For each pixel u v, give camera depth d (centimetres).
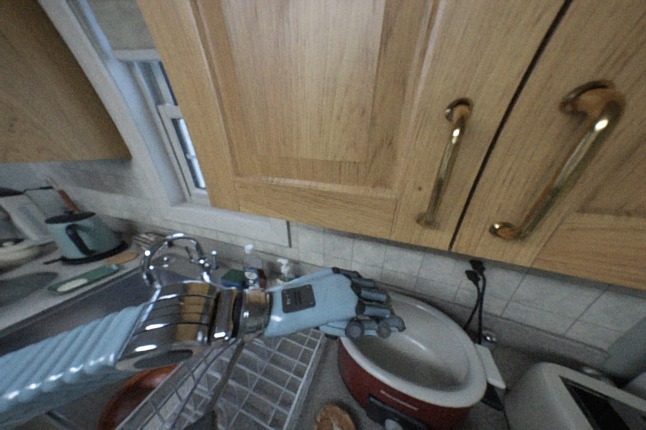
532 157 19.6
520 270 53.6
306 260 81.2
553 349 58.6
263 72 25.1
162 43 28.4
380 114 22.6
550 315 56.2
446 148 18.0
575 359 57.8
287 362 57.0
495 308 60.5
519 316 59.1
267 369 55.6
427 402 37.2
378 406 42.1
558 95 17.7
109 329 21.9
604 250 21.1
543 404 40.2
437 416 39.1
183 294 22.1
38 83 73.0
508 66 17.9
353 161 25.6
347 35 20.7
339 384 52.7
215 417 19.6
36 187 135.6
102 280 87.9
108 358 20.3
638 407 39.5
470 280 55.0
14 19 70.2
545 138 18.8
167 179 94.4
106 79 76.4
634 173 18.9
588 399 40.9
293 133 27.0
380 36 19.9
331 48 21.6
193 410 47.8
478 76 18.6
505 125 19.3
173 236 73.4
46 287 86.1
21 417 23.4
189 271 91.0
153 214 107.0
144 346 18.7
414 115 21.3
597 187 19.6
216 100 29.2
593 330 54.4
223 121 30.5
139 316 22.7
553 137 18.7
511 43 17.4
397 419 41.4
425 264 62.4
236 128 30.5
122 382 70.8
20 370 22.7
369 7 19.4
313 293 26.1
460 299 63.3
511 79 18.1
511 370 58.0
